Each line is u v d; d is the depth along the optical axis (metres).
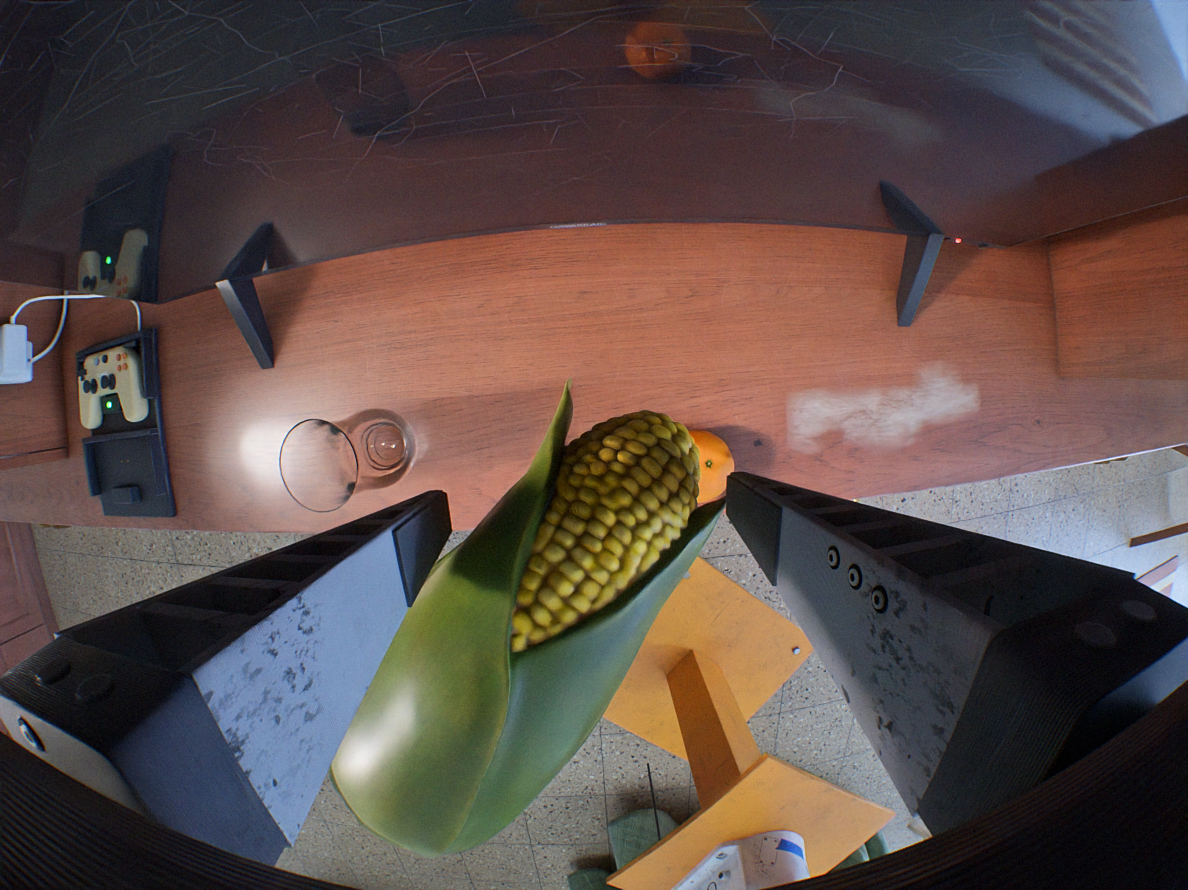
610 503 0.104
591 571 0.097
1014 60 0.112
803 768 1.139
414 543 0.092
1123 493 1.049
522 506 0.105
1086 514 1.055
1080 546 1.068
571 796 1.144
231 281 0.375
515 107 0.193
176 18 0.081
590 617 0.094
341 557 0.066
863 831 0.518
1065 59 0.097
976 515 1.051
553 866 1.186
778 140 0.229
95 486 0.452
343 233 0.326
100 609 1.099
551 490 0.108
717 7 0.125
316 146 0.194
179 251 0.273
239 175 0.199
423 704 0.084
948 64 0.131
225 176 0.195
